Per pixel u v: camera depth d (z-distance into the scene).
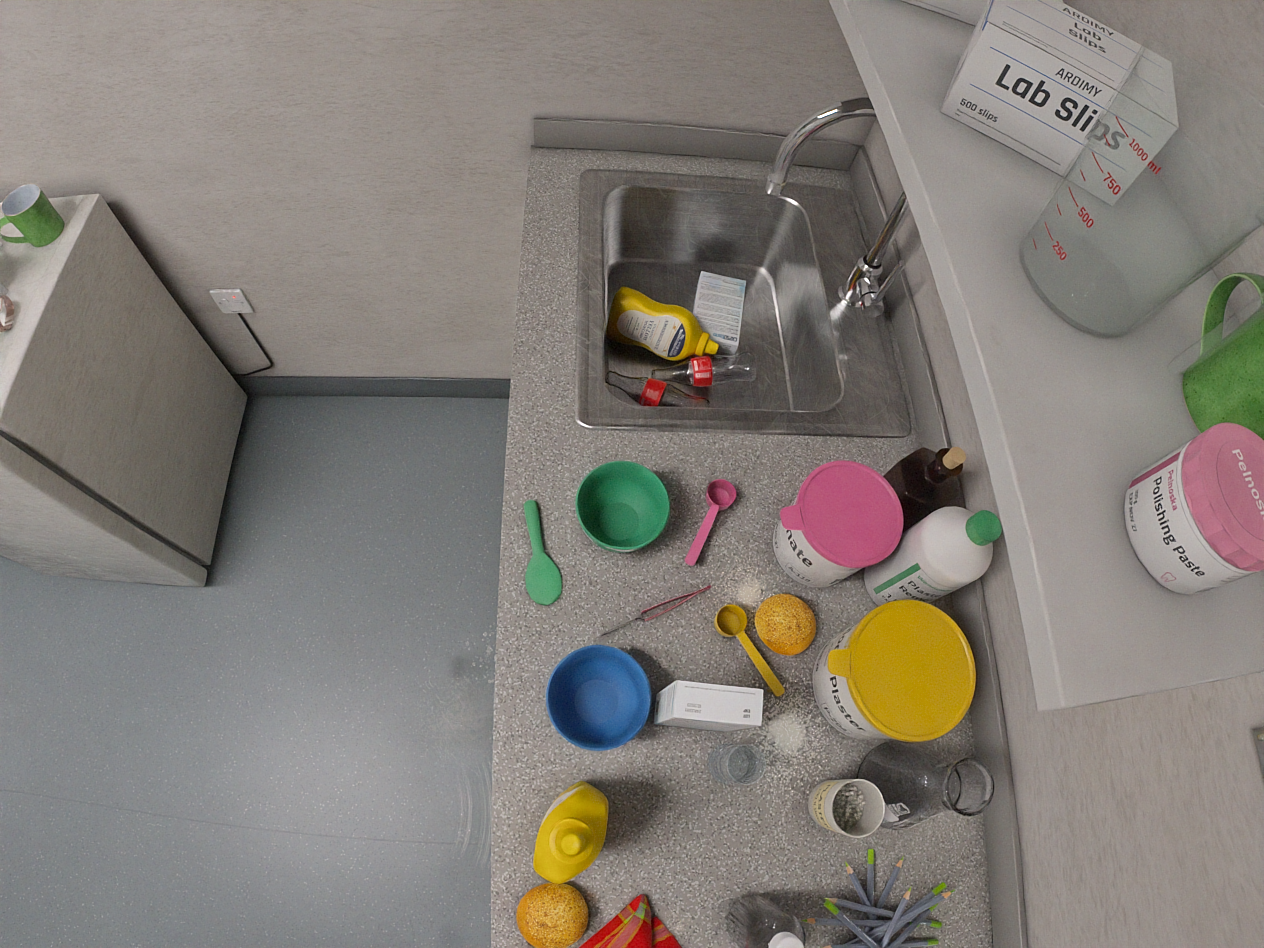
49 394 0.977
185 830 1.336
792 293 1.149
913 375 0.945
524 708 0.727
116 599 1.548
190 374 1.476
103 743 1.389
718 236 1.188
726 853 0.678
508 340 1.660
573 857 0.518
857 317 1.007
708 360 1.092
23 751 1.344
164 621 1.544
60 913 1.203
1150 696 0.494
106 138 0.987
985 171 0.442
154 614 1.547
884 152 1.036
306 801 1.410
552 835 0.525
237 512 1.691
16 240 0.968
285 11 0.836
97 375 1.115
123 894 1.245
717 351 1.156
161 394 1.352
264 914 1.282
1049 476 0.335
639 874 0.661
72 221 1.030
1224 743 0.408
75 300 1.031
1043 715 0.640
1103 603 0.306
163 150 1.035
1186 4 0.429
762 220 1.155
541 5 0.873
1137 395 0.368
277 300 1.465
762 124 1.081
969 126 0.463
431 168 1.149
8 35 0.786
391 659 1.577
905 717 0.635
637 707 0.708
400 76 0.967
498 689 0.733
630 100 1.035
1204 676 0.292
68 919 1.200
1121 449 0.348
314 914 1.300
